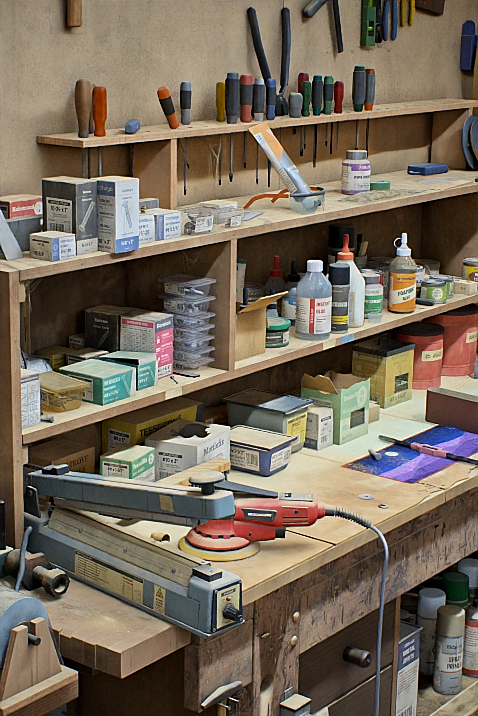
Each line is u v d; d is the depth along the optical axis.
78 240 2.553
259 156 3.372
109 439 3.056
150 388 2.789
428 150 3.974
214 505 2.231
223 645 2.495
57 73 2.814
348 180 3.370
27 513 2.578
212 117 3.212
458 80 4.040
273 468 3.028
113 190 2.556
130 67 2.975
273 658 2.622
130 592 2.385
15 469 2.488
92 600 2.407
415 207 3.948
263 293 3.277
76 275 2.934
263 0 3.287
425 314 3.521
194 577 2.282
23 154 2.778
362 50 3.638
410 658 3.150
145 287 3.019
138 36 2.979
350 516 2.607
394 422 3.435
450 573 3.546
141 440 3.020
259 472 3.030
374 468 3.095
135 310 2.905
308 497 2.608
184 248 2.749
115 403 2.684
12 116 2.740
